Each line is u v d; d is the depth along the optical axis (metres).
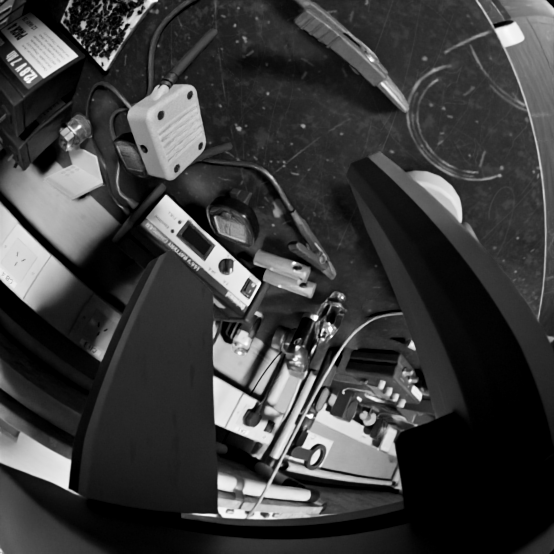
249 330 0.521
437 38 0.084
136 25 0.134
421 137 0.143
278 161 0.220
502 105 0.092
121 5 0.111
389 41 0.101
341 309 0.332
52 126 0.242
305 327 0.421
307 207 0.251
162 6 0.119
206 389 0.063
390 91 0.119
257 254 0.337
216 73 0.166
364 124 0.157
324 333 0.328
